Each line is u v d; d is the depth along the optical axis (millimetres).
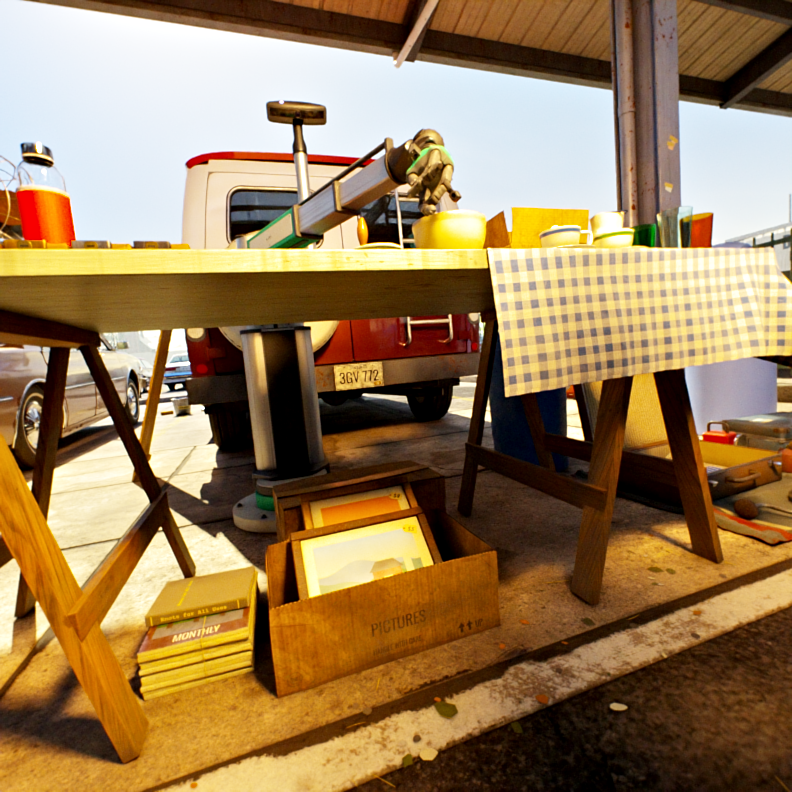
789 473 1623
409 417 4088
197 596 910
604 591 995
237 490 2099
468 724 672
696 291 897
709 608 902
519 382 757
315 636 773
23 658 936
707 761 581
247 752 661
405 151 940
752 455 1683
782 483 1561
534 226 1351
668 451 1866
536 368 766
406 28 4775
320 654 778
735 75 6285
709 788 547
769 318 968
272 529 1514
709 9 5159
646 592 977
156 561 1367
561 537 1290
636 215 2258
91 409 4107
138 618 1050
